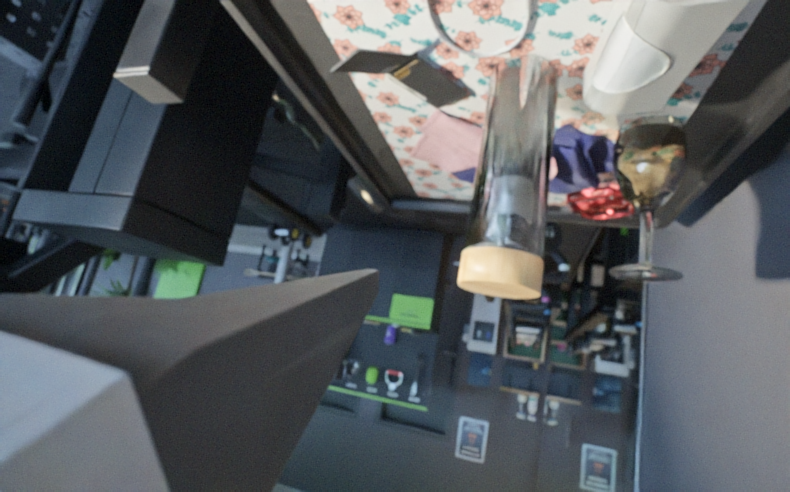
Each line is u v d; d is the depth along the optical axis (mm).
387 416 5393
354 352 4255
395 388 4033
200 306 62
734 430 500
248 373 57
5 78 2482
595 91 369
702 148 481
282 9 392
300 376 70
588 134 495
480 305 4919
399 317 3758
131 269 6796
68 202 585
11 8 1086
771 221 469
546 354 4935
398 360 4108
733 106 406
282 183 3414
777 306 441
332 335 79
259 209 2642
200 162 648
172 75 434
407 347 4120
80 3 943
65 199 589
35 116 1894
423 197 797
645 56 310
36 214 601
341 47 428
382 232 4121
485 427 4887
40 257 1035
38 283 1056
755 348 474
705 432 575
